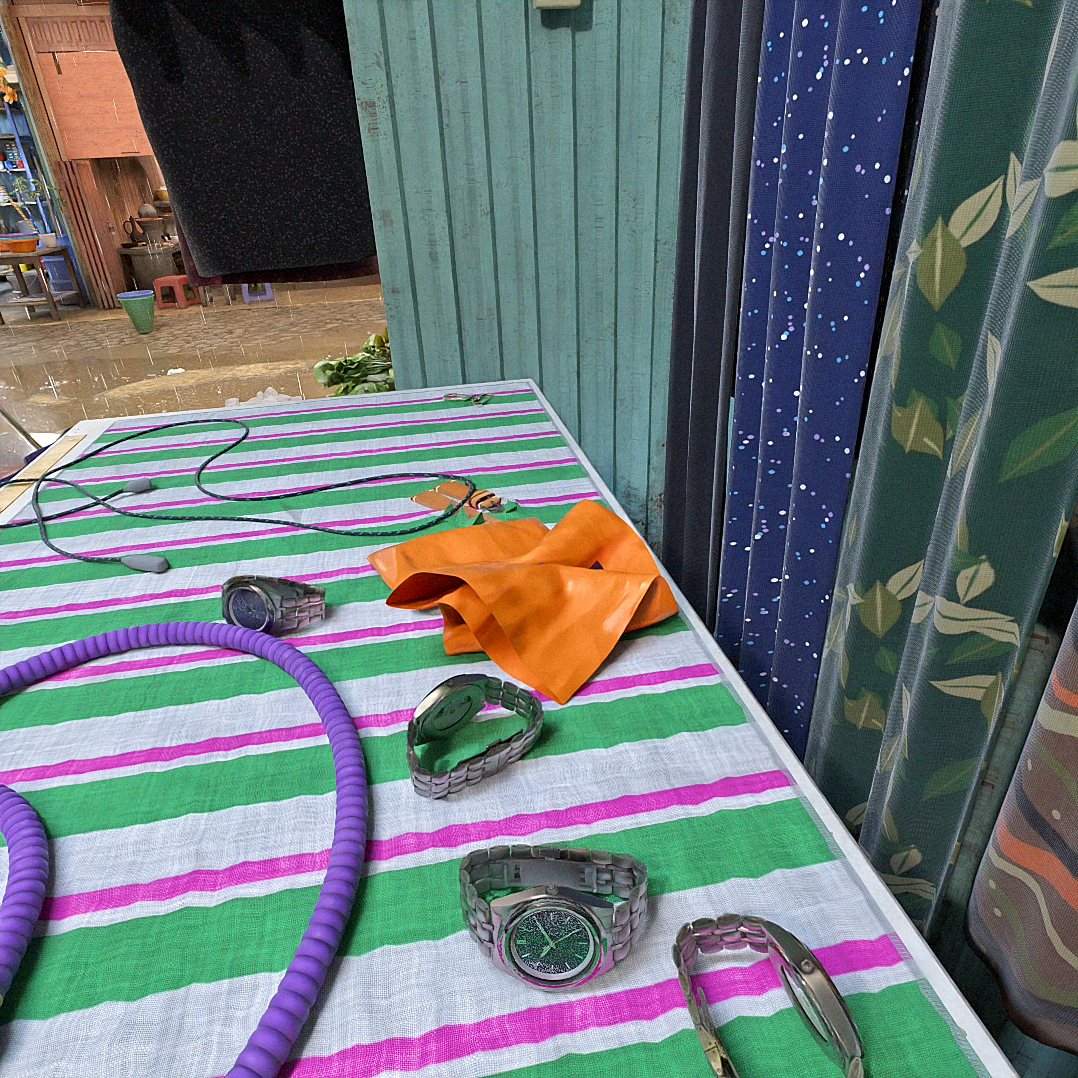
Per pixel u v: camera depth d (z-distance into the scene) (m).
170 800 0.354
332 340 5.173
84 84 6.230
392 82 1.143
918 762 0.541
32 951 0.287
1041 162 0.382
